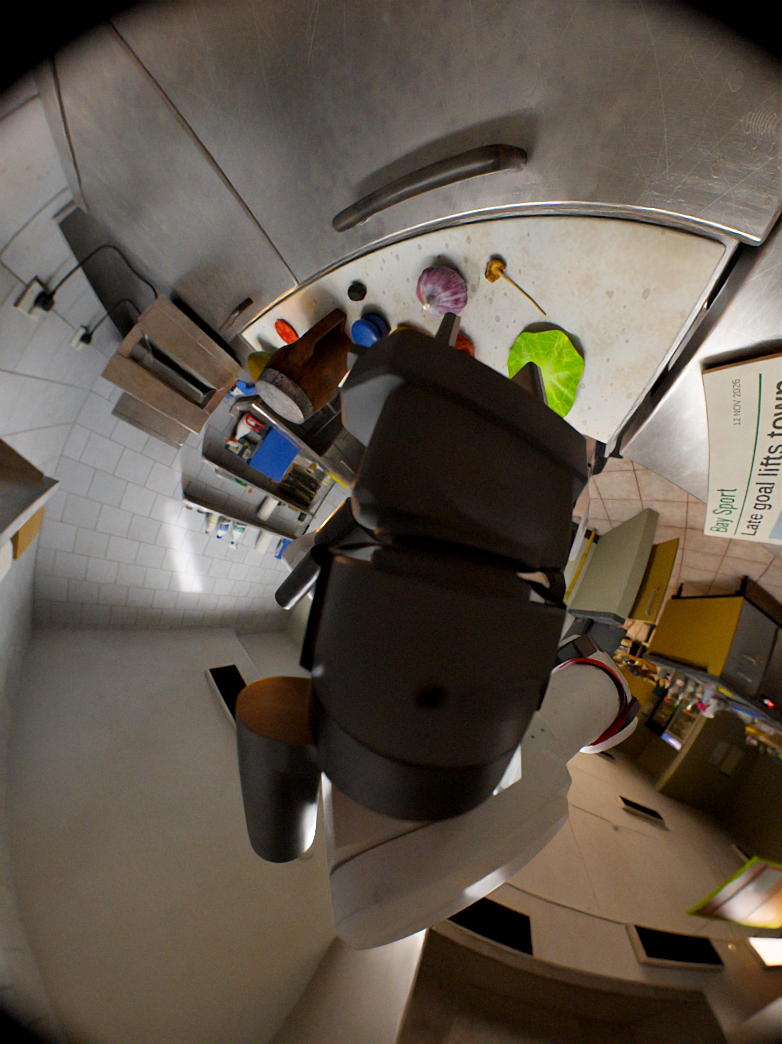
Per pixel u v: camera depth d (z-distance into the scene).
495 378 0.056
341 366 0.284
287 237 0.085
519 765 0.067
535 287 0.103
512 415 0.058
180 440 0.638
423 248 0.103
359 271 0.143
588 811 1.349
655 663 1.170
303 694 0.065
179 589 1.223
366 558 0.247
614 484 1.072
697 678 0.704
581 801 1.534
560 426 0.065
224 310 0.202
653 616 0.771
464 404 0.054
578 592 1.621
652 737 3.096
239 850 0.357
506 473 0.059
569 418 0.220
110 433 0.493
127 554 0.795
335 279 0.159
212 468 1.140
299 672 2.101
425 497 0.051
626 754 3.259
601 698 0.111
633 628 3.215
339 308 0.207
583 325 0.111
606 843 0.850
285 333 0.282
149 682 0.758
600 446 0.411
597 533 1.670
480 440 0.056
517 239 0.070
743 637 0.518
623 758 3.003
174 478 0.933
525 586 0.055
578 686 0.123
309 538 0.275
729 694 0.492
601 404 0.172
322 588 0.069
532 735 0.083
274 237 0.083
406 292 0.159
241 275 0.131
